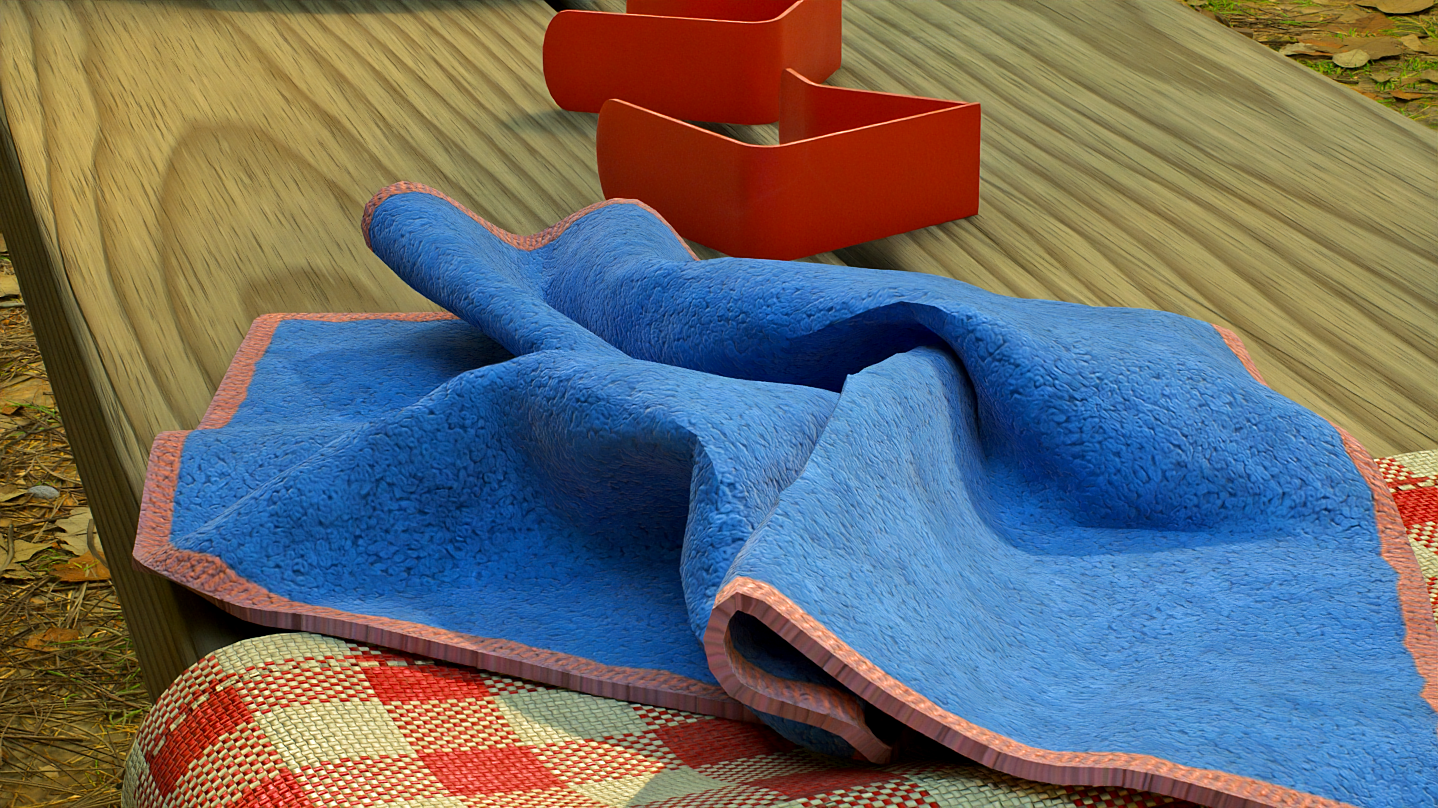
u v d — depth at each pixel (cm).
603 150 58.6
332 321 52.0
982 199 59.2
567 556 41.6
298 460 44.0
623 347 47.8
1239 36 71.3
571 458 40.4
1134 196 59.3
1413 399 48.8
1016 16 73.3
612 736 37.7
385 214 49.8
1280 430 43.2
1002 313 43.5
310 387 48.8
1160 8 73.9
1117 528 42.7
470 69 68.9
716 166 55.7
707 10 67.8
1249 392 43.5
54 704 137.1
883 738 36.2
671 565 41.6
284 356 50.2
